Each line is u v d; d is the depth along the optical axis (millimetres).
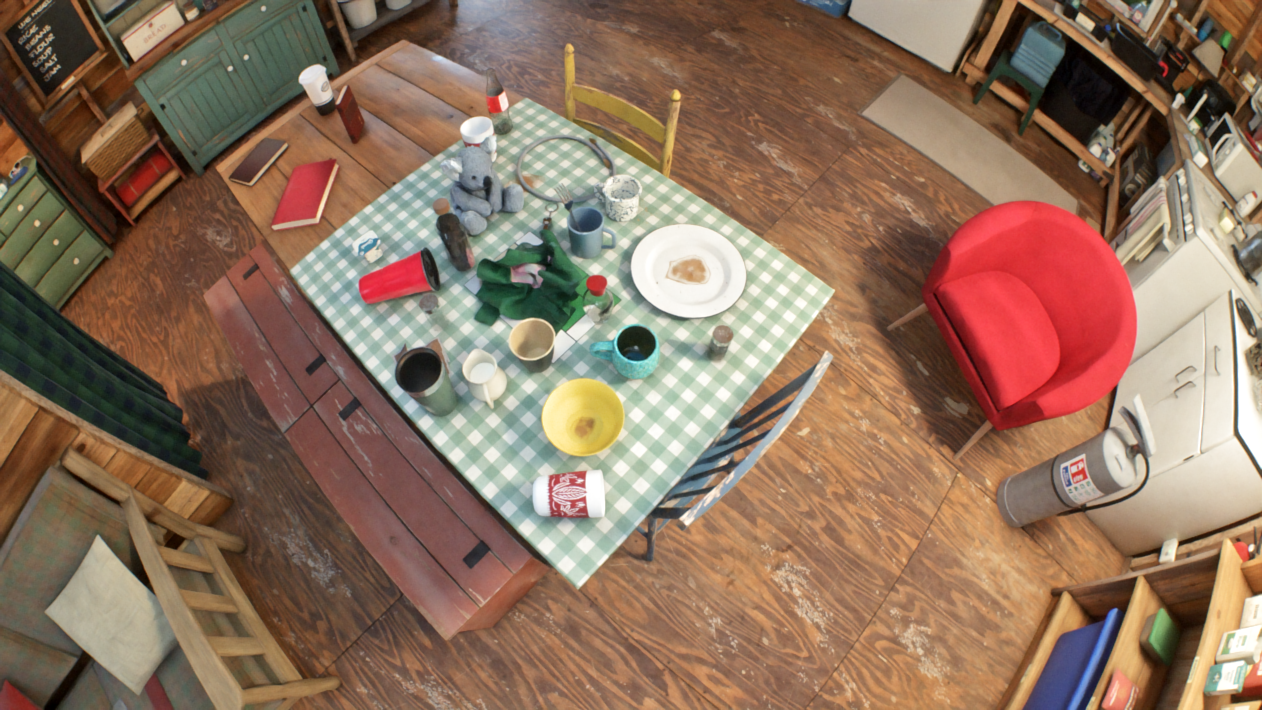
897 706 1364
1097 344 1253
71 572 904
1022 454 1723
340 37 2837
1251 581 603
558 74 2701
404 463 1300
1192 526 1094
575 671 1469
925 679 1394
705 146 2415
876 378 1879
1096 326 1281
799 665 1454
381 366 1084
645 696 1432
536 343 1082
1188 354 1250
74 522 884
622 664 1478
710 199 2259
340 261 1211
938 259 1554
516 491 969
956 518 1633
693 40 2874
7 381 710
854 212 2241
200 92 2161
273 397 1381
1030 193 2370
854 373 1889
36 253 1756
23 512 787
